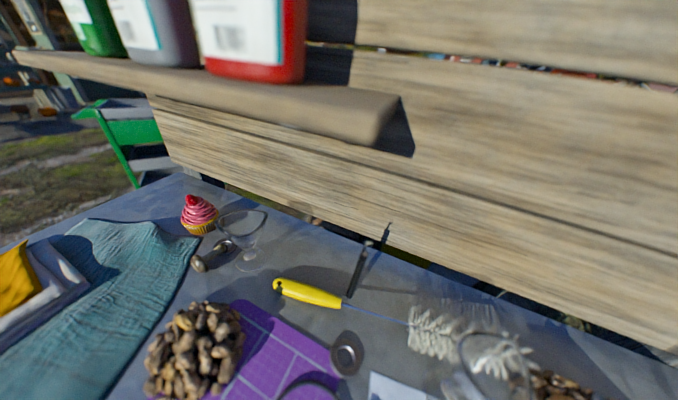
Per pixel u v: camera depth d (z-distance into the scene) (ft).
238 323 0.827
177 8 0.606
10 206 4.765
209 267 1.049
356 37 0.693
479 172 0.752
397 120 0.779
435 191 0.862
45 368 0.659
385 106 0.461
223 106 0.491
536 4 0.493
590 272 0.764
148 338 0.769
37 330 0.741
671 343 0.764
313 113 0.402
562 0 0.472
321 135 0.953
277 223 1.376
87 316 0.792
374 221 1.091
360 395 0.700
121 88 14.154
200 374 0.668
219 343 0.738
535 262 0.837
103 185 5.836
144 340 0.759
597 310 0.827
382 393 0.708
